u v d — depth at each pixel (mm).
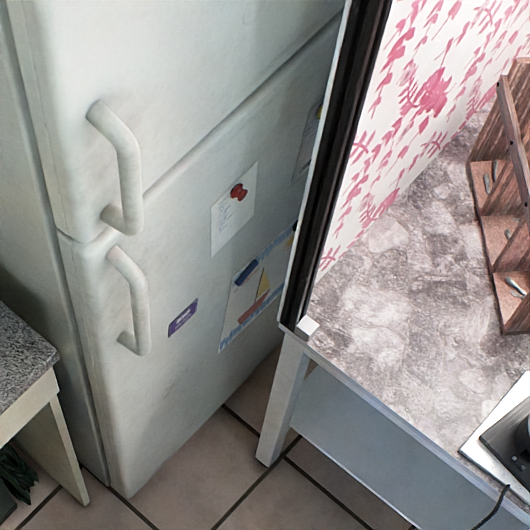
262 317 1989
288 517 2243
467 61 1436
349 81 1030
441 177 1684
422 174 1686
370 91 1171
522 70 1462
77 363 1577
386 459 2039
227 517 2247
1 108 1004
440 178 1683
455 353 1576
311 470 2279
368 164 1384
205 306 1645
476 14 1309
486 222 1640
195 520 2245
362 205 1516
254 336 2044
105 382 1541
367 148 1325
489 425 1524
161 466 2192
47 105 916
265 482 2271
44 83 886
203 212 1349
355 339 1587
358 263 1632
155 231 1265
